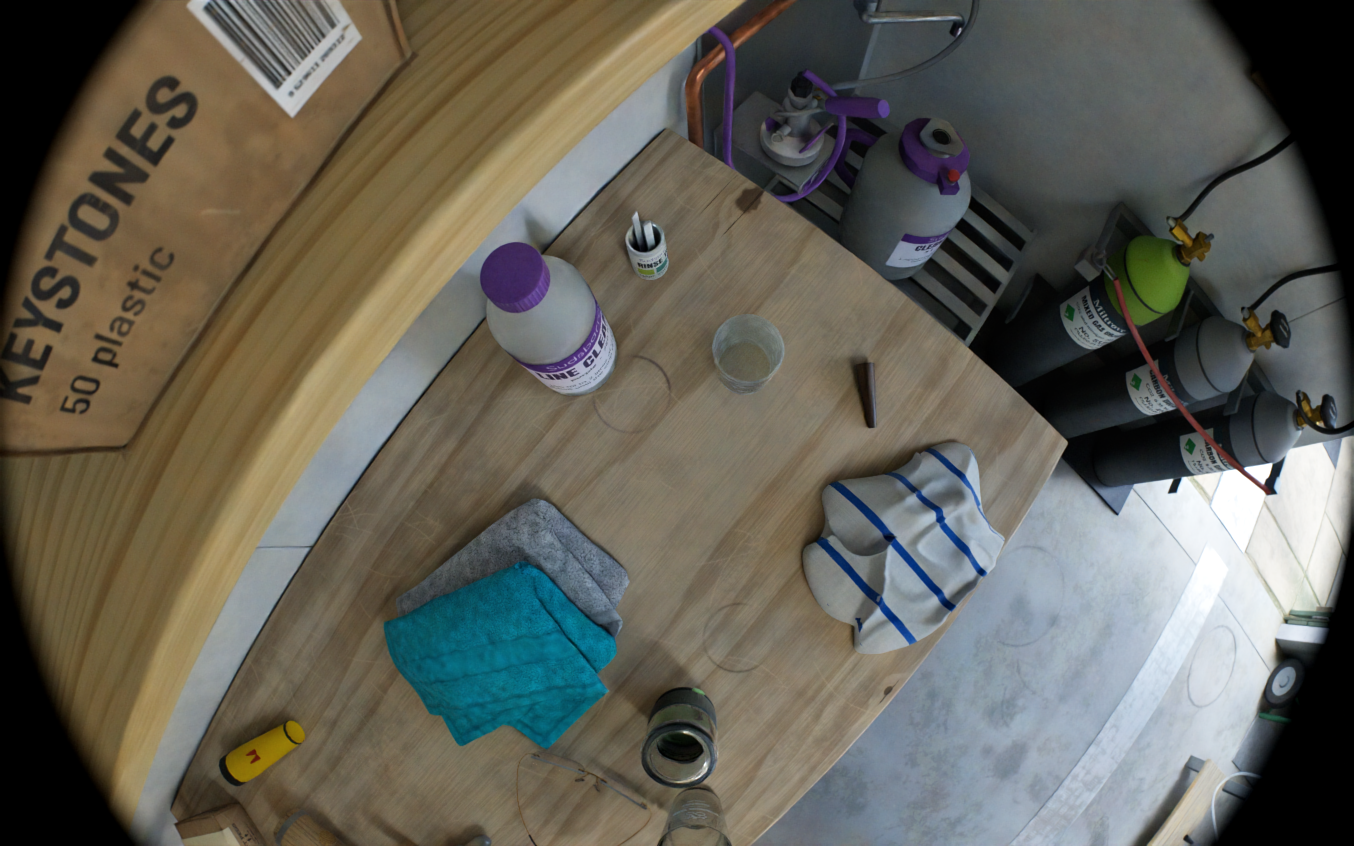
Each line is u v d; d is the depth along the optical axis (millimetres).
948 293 1013
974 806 1273
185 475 117
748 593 552
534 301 393
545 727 522
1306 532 1283
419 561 572
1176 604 1309
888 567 519
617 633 533
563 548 531
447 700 507
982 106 938
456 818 528
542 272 382
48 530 119
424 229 122
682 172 618
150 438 120
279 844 466
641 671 546
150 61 62
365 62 115
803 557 549
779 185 1084
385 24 112
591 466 577
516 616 487
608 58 128
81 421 95
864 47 928
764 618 548
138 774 118
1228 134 527
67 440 92
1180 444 991
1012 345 1283
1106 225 861
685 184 615
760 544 558
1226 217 645
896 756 1316
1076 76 706
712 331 590
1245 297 716
